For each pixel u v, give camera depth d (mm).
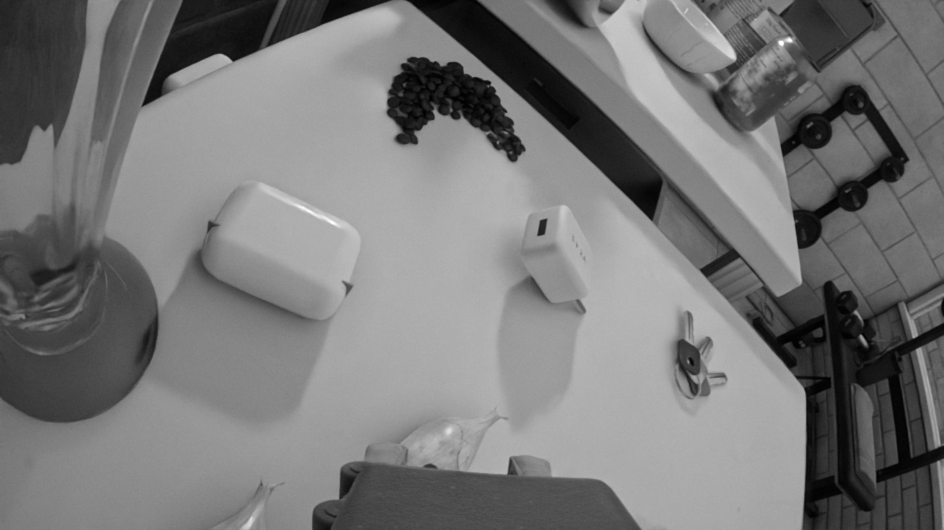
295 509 152
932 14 1357
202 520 133
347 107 261
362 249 222
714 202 384
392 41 314
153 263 165
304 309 177
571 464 225
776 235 403
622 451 247
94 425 127
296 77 251
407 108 277
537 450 219
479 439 186
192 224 181
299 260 175
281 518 148
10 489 99
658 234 377
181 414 147
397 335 211
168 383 149
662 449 264
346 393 185
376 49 300
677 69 479
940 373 2857
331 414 178
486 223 275
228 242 163
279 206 181
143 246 165
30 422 113
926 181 1760
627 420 260
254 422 160
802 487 330
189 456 141
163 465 135
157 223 172
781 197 474
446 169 279
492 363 231
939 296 1946
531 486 53
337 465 169
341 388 185
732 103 477
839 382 1585
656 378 291
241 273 166
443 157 283
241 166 207
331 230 189
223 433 152
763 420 339
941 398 2715
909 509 1384
